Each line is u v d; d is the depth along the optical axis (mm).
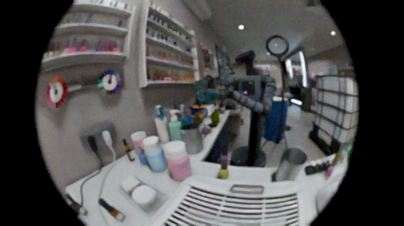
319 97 761
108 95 306
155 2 429
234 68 5998
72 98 153
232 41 2755
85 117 208
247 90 759
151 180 227
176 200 112
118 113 352
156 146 262
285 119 1245
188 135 351
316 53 1678
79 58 142
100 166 228
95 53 185
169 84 658
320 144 680
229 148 1501
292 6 478
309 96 1956
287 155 171
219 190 127
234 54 4165
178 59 745
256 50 3409
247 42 2731
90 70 215
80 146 168
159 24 448
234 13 1322
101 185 142
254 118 911
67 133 122
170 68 662
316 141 807
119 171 239
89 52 161
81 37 120
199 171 267
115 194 138
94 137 224
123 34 293
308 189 66
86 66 194
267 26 1532
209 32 1644
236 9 1183
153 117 544
